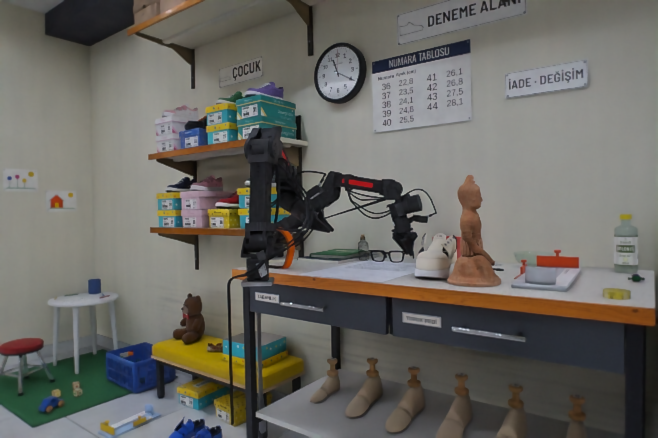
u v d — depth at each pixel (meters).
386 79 1.844
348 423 1.477
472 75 1.637
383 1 1.849
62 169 3.191
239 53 2.371
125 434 1.990
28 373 2.483
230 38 2.410
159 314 2.873
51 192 3.126
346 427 1.450
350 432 1.416
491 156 1.604
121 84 3.086
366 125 1.913
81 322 3.291
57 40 3.160
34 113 3.042
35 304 3.041
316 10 2.058
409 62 1.780
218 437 1.888
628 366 0.894
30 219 3.021
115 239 3.180
